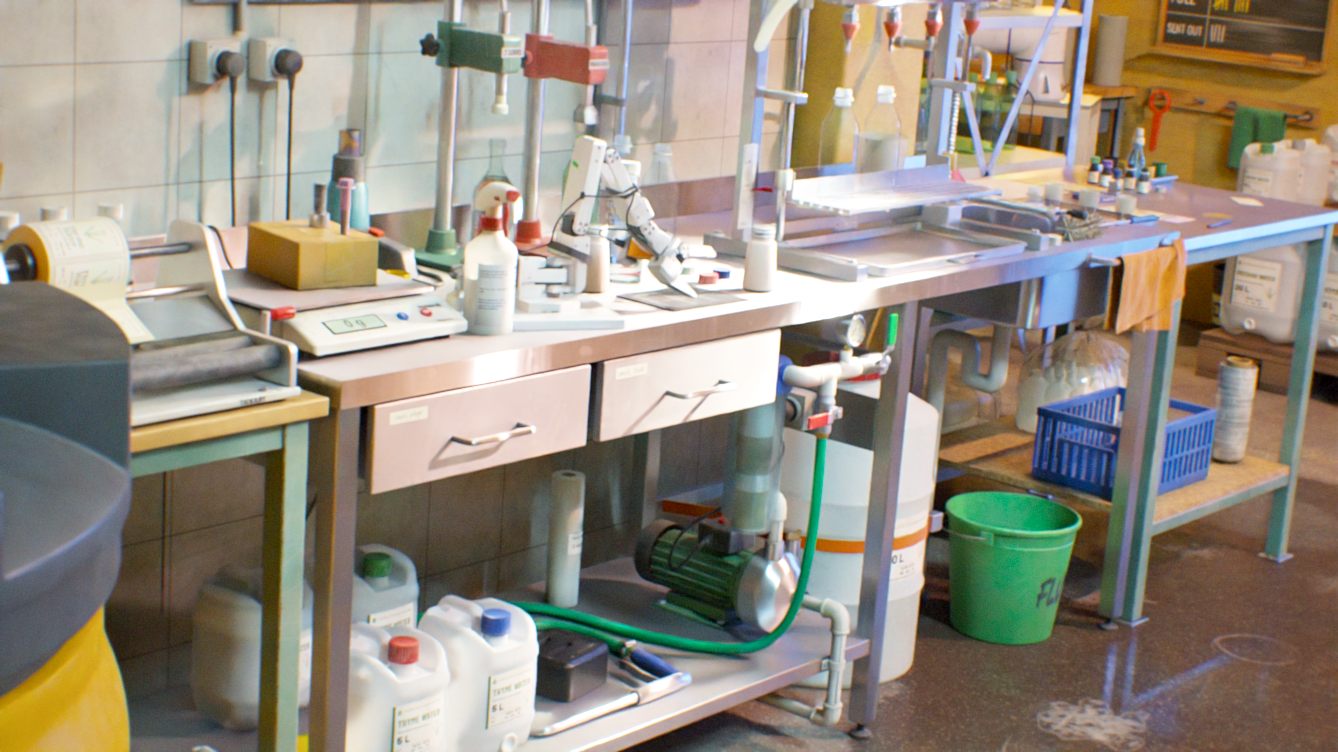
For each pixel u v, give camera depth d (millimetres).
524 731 3486
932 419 4404
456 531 4327
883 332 5092
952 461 5235
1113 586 4846
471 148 4140
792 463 4321
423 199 4075
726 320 3567
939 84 4385
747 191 3999
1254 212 5164
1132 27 8291
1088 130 7261
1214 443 5383
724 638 4080
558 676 3719
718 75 4641
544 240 3990
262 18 3708
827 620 4215
